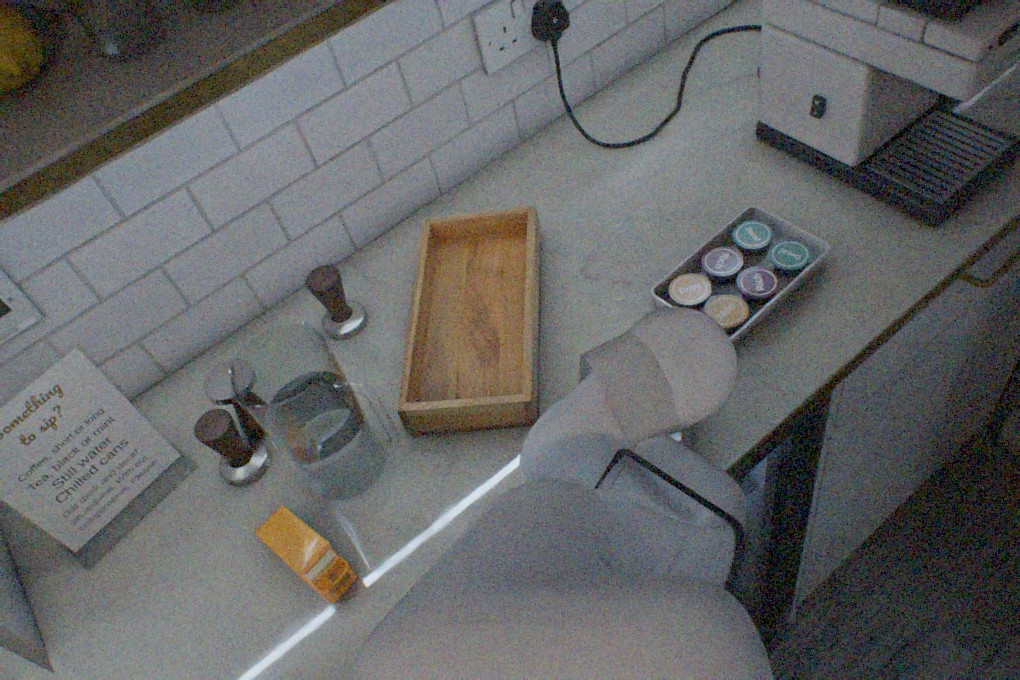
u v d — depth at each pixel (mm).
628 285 1032
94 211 904
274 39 694
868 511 1476
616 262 1060
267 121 972
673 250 1054
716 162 1140
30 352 948
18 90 710
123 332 1007
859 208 1039
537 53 1170
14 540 967
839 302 956
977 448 1767
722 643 245
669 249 1056
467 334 1017
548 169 1197
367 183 1111
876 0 879
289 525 856
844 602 1623
